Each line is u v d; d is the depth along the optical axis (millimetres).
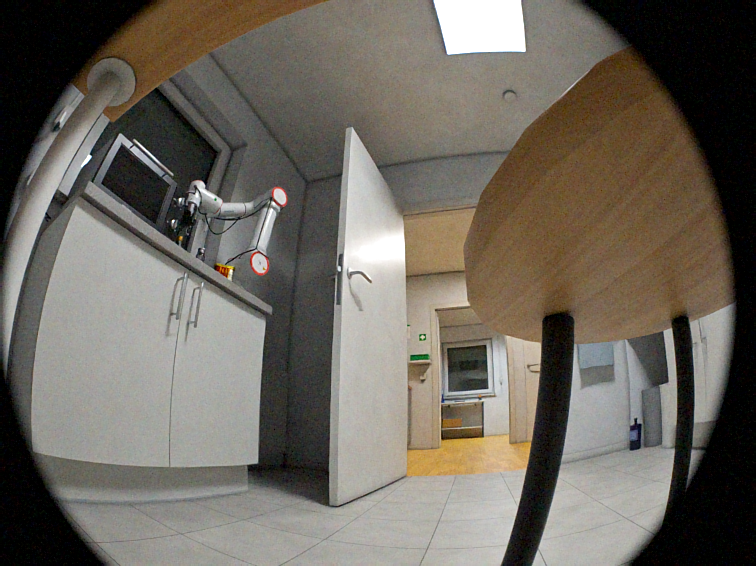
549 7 1211
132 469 784
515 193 91
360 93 2229
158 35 215
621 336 241
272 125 2513
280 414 2290
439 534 846
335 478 1268
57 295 577
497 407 6987
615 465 1273
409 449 4494
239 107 2136
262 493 1350
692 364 173
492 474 1877
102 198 703
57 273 578
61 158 199
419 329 5049
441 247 4490
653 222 84
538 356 4242
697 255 97
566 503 911
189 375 1077
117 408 741
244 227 2241
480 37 1603
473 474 1971
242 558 583
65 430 535
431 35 1678
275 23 1560
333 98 2274
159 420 899
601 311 176
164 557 457
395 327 2206
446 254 4669
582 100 60
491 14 1396
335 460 1296
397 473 1938
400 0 1418
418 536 844
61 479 495
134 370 836
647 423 1484
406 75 2045
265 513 1025
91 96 218
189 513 829
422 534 861
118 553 375
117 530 485
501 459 2580
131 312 851
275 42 1719
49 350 535
